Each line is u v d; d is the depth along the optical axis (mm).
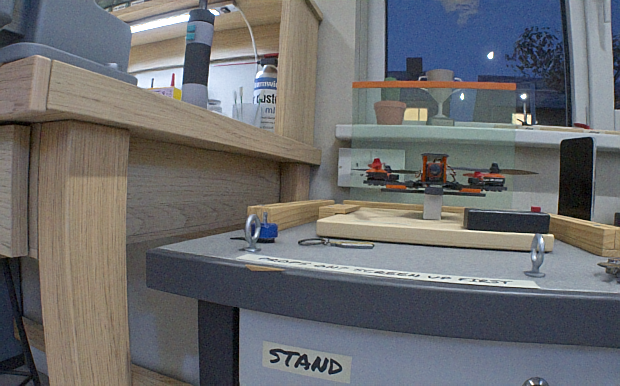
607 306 187
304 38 770
